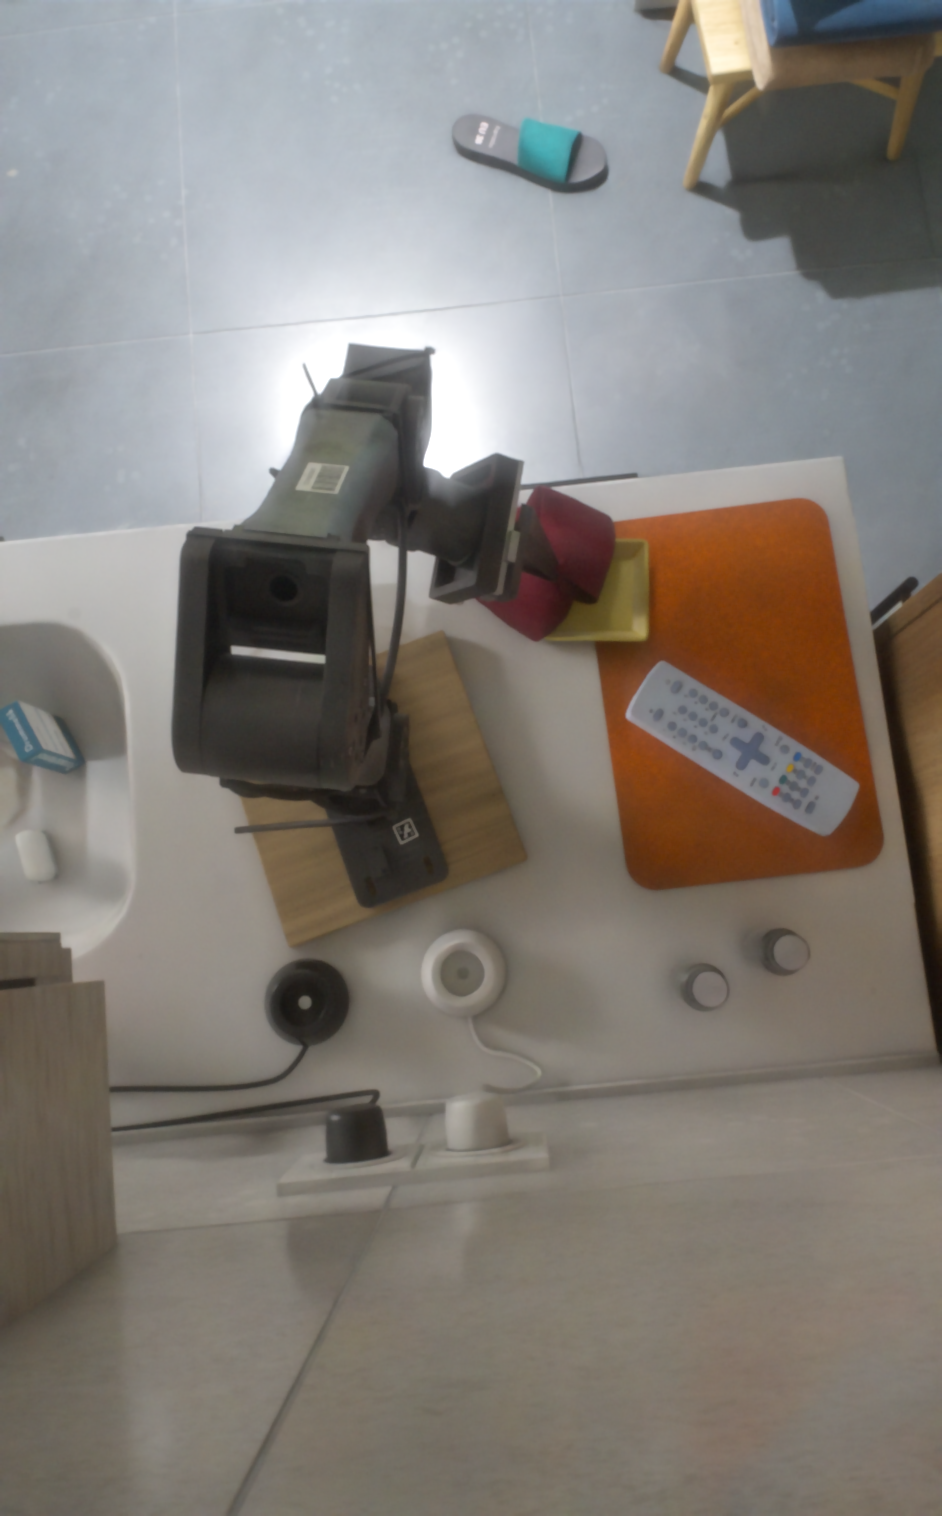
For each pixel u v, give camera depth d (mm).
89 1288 526
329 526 616
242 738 597
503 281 2012
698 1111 846
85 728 1141
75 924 1100
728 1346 381
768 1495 277
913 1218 510
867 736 1008
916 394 1961
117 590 1046
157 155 2068
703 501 1045
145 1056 980
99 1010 623
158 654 1035
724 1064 967
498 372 1986
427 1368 388
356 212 2040
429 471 868
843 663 1016
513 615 1015
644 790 1003
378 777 837
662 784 1003
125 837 1115
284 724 595
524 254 2019
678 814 999
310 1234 593
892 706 1041
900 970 976
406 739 897
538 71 2075
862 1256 463
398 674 1013
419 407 773
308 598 619
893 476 1939
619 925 987
